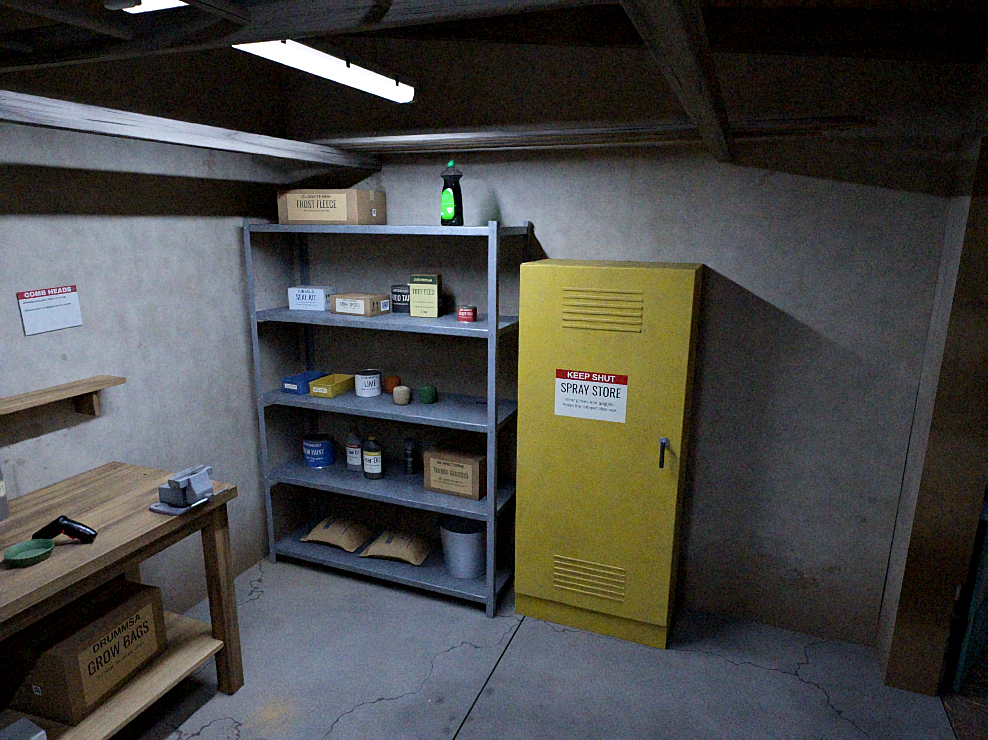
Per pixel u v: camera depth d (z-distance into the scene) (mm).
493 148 2963
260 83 3160
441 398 3210
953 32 2176
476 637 2867
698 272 2491
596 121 2769
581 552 2817
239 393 3228
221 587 2395
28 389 2264
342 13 1036
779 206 2576
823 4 2255
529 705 2469
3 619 1637
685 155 2666
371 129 3170
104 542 1949
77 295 2390
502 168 2968
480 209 3051
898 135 2379
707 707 2465
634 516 2688
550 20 2650
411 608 3076
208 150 2903
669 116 2656
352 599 3145
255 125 3155
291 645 2804
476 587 3077
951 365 2261
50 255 2292
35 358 2276
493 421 2772
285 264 3459
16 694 2080
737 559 2957
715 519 2954
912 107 2345
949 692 2554
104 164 2449
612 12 2556
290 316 3060
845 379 2624
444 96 2995
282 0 1071
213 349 3040
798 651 2790
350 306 3058
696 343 2787
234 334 3158
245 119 3091
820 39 2319
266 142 2428
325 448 3408
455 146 2885
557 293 2601
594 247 2891
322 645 2806
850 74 2394
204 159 2886
